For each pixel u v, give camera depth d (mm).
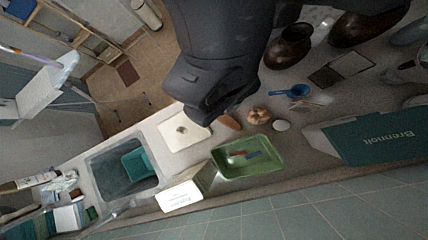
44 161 1208
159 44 1704
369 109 294
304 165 329
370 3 64
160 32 1713
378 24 230
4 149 1062
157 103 1643
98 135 1800
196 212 365
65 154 1368
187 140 418
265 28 67
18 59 1552
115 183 665
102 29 1591
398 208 172
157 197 270
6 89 1313
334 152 235
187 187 248
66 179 610
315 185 278
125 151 778
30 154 1163
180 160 454
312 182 286
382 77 287
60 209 612
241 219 268
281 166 290
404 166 236
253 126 378
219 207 344
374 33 243
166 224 365
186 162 445
